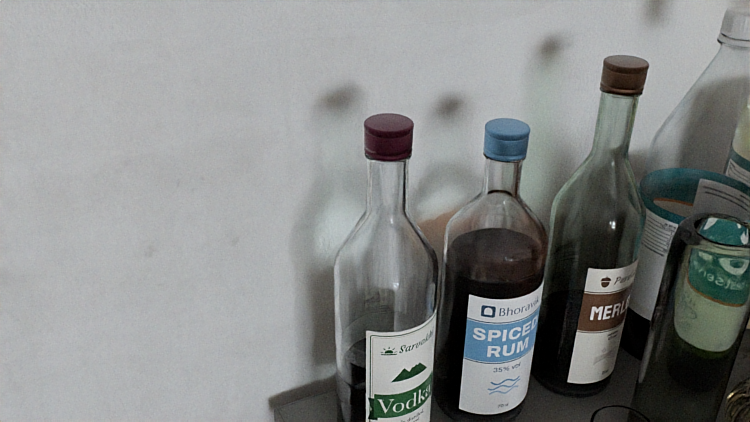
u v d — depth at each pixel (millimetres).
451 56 583
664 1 664
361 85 557
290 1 501
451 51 581
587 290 594
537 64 628
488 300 552
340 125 564
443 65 583
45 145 469
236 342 614
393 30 548
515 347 579
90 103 470
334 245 615
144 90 482
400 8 542
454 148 628
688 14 686
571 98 665
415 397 547
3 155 460
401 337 511
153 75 480
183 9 470
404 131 459
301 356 655
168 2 464
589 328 612
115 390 579
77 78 459
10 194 473
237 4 485
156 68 479
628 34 662
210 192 539
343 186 592
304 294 624
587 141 701
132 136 492
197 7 474
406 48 560
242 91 514
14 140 459
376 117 475
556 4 608
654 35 678
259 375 642
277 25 504
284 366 651
